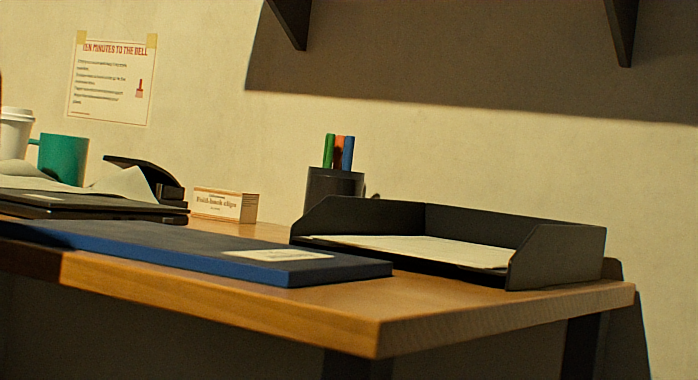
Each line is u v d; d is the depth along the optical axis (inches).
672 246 47.78
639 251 48.59
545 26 51.67
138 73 66.46
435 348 50.52
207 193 56.69
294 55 59.92
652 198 48.38
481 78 53.42
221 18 63.02
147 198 55.09
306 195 53.37
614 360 48.97
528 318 35.48
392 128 56.14
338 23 58.38
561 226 41.45
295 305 27.16
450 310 29.59
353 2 57.90
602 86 49.94
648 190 48.50
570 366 47.00
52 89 70.80
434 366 50.50
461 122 53.92
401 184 55.67
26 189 47.86
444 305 30.35
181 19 64.76
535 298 35.97
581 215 50.19
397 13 56.33
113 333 62.19
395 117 56.08
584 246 44.77
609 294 44.30
